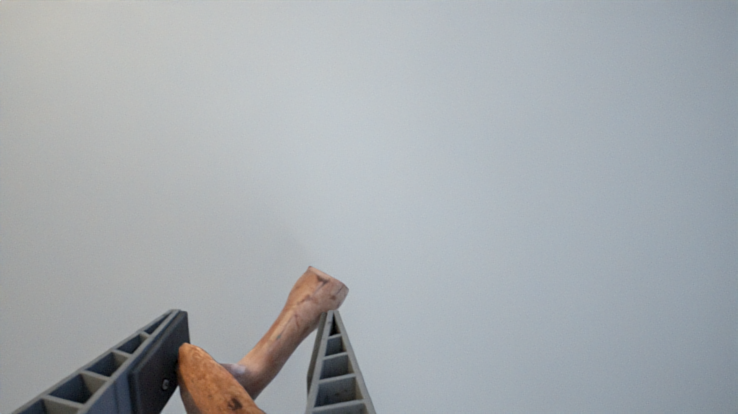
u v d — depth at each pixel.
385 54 0.306
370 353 0.320
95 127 0.293
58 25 0.286
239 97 0.299
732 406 0.348
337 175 0.309
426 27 0.307
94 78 0.291
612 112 0.323
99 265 0.300
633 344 0.337
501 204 0.320
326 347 0.123
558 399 0.335
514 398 0.332
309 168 0.307
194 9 0.293
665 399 0.343
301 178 0.307
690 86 0.326
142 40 0.291
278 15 0.298
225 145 0.301
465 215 0.319
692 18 0.322
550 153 0.321
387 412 0.325
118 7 0.289
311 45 0.301
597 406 0.339
